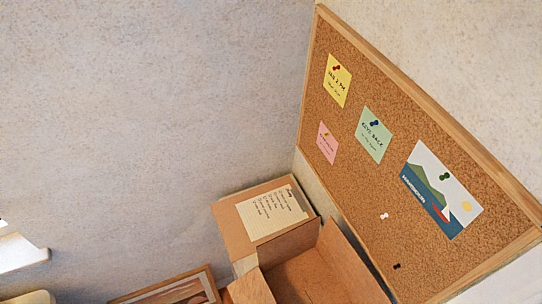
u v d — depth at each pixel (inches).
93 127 27.20
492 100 15.07
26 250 35.32
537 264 14.14
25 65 20.76
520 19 12.47
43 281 40.67
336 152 31.27
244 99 32.63
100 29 21.57
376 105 23.26
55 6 19.07
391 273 28.20
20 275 37.50
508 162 15.17
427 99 18.62
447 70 17.14
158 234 44.33
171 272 55.16
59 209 32.41
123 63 24.25
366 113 24.66
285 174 47.25
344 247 32.21
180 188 38.86
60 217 33.34
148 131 30.29
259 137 38.21
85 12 20.26
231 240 38.46
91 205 34.18
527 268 14.75
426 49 18.06
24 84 21.67
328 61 27.54
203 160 36.88
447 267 20.92
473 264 18.56
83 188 31.84
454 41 16.10
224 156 38.00
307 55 31.93
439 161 19.02
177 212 42.37
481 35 14.52
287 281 35.46
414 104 19.65
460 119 17.31
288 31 28.81
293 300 34.20
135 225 40.44
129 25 22.32
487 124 15.75
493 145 15.76
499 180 15.23
